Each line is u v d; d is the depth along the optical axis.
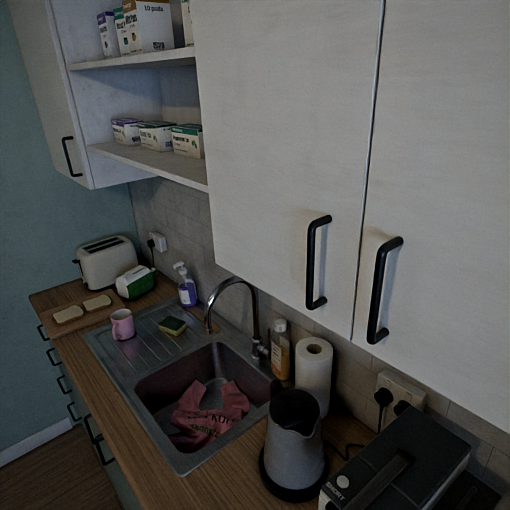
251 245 0.657
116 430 1.086
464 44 0.315
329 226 0.499
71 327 1.521
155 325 1.544
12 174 1.594
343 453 0.993
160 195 1.656
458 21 0.313
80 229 1.851
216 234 0.740
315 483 0.892
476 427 0.792
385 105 0.385
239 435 1.053
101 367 1.326
